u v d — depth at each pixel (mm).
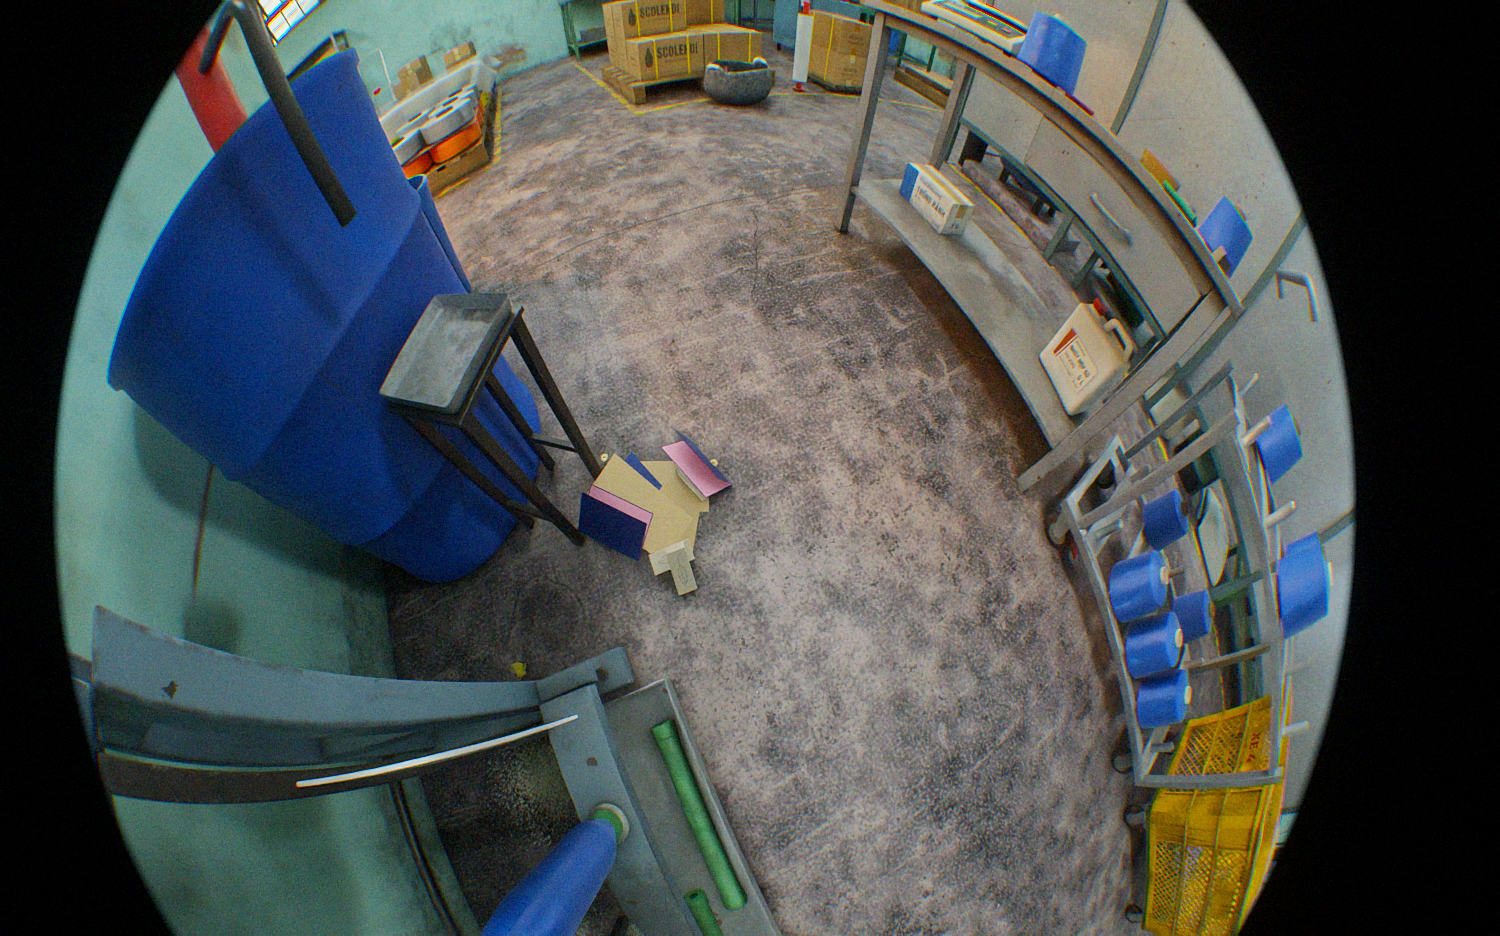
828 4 1719
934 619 742
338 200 177
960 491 839
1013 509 817
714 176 1321
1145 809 359
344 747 320
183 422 125
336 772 131
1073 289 1186
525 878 226
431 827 577
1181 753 334
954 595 756
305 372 267
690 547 781
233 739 152
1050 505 816
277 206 140
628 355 989
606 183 1339
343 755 328
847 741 672
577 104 1871
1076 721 609
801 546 809
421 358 410
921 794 616
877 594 768
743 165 1358
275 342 212
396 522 529
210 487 257
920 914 506
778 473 865
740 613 767
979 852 541
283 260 179
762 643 746
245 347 174
